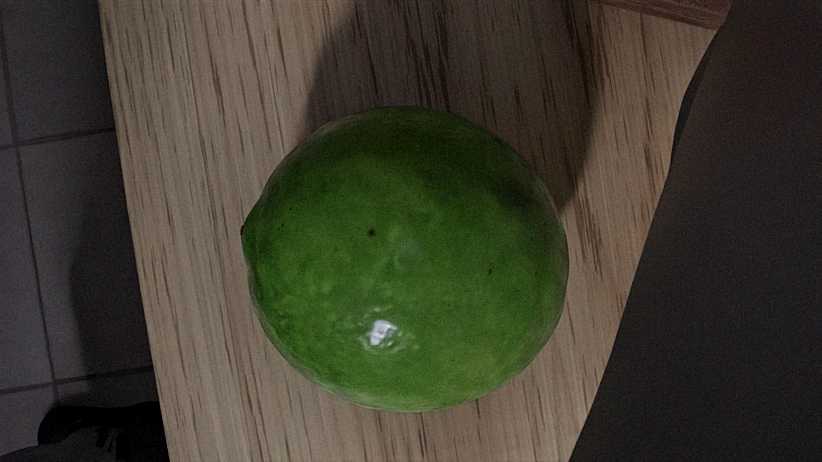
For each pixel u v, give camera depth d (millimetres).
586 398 233
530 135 231
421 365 178
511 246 179
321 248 176
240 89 226
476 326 178
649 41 233
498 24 230
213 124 226
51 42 1081
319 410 228
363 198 175
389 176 177
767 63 55
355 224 174
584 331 233
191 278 226
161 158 225
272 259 182
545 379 232
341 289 175
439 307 175
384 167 178
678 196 51
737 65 57
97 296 1088
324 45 228
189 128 226
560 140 232
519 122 231
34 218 1082
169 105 225
